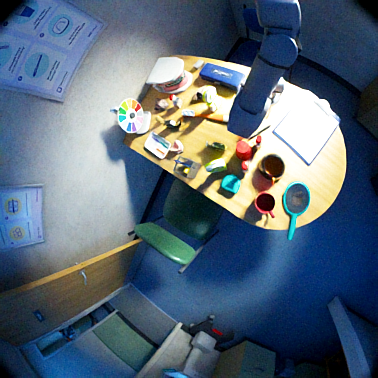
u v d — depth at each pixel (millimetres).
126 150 1006
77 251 1033
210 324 1454
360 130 774
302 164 533
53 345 2337
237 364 993
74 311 1027
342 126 873
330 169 476
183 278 1708
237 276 1435
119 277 1629
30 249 587
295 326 1142
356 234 880
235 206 672
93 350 1409
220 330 1563
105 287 1424
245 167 541
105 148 840
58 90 391
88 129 663
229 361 1145
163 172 1593
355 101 732
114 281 1560
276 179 559
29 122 354
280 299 1242
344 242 947
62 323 910
